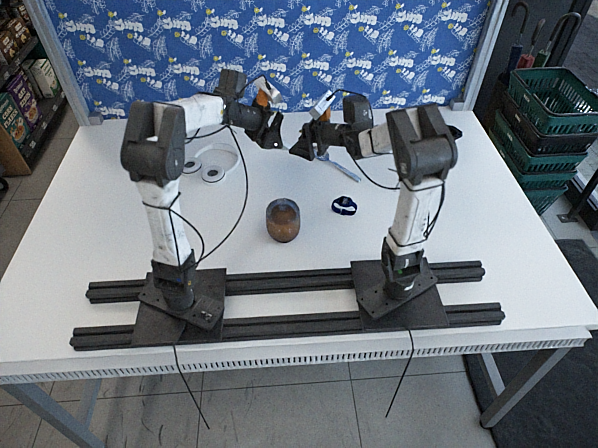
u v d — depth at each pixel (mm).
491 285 1066
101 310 1019
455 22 1407
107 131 1531
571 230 2258
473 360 1748
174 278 880
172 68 1456
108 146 1469
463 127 1543
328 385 1688
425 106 746
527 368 1248
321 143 1057
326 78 1522
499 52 2434
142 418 1604
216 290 1002
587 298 1039
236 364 952
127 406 1634
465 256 1131
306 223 1215
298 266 1109
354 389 1677
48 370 920
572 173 2072
